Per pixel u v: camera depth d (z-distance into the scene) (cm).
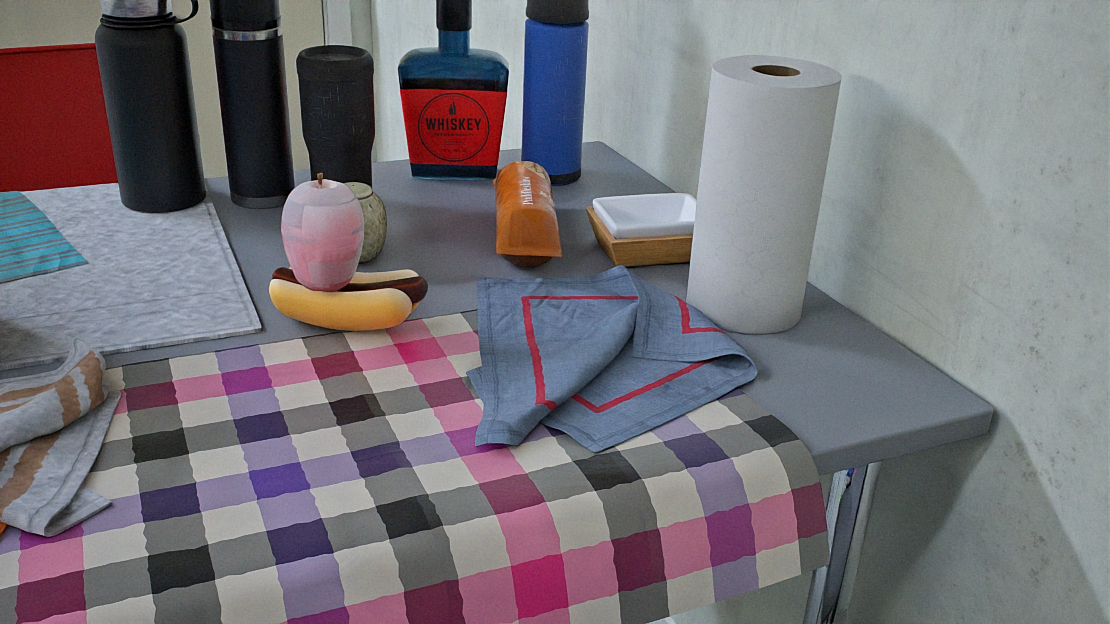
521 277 102.9
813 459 77.6
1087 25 72.6
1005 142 80.8
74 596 59.8
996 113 81.2
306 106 110.0
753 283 91.8
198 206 114.9
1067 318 78.0
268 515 67.7
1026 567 85.5
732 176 88.4
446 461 74.0
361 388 82.5
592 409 81.0
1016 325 82.6
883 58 91.9
